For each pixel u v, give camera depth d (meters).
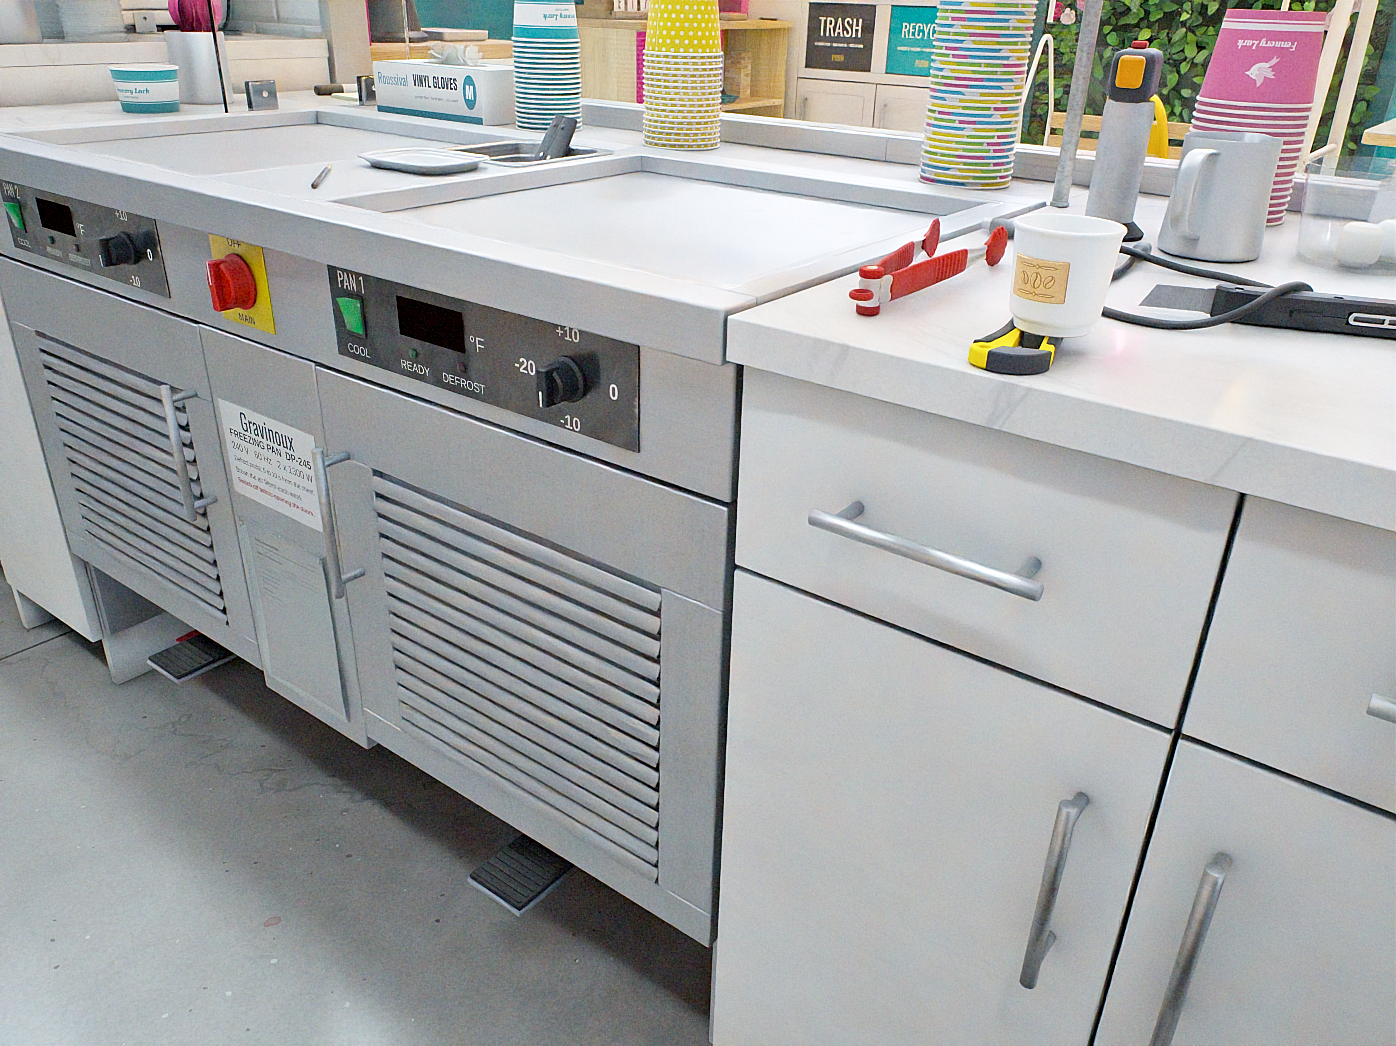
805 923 0.864
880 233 1.009
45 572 1.674
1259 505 0.541
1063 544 0.614
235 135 1.506
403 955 1.248
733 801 0.866
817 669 0.762
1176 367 0.613
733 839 0.883
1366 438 0.519
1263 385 0.588
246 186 1.030
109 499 1.423
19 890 1.320
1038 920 0.671
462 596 1.002
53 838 1.401
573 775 0.988
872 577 0.704
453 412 0.918
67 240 1.236
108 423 1.368
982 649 0.672
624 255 0.898
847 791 0.785
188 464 1.252
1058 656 0.641
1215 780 0.607
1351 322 0.677
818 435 0.691
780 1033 0.935
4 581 1.985
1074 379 0.588
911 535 0.675
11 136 1.293
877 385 0.635
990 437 0.619
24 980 1.203
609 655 0.894
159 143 1.415
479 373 0.873
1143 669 0.610
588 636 0.908
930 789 0.737
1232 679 0.581
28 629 1.843
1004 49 1.099
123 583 1.495
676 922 0.972
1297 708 0.565
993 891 0.734
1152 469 0.553
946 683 0.698
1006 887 0.726
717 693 0.834
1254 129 0.972
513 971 1.232
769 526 0.743
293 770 1.534
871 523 0.690
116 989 1.196
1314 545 0.532
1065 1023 0.735
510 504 0.909
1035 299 0.605
